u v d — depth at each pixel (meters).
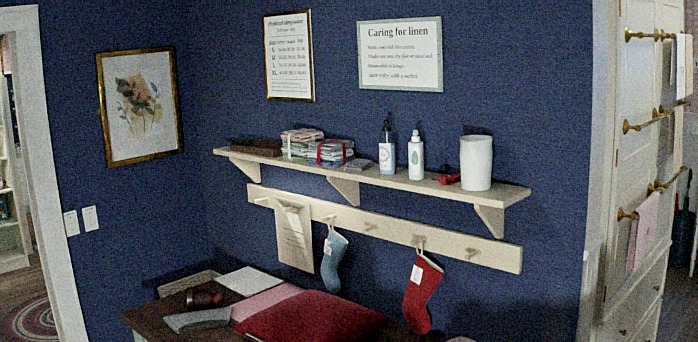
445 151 1.883
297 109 2.357
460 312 1.969
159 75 2.733
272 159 2.250
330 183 2.305
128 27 2.586
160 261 2.883
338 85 2.165
